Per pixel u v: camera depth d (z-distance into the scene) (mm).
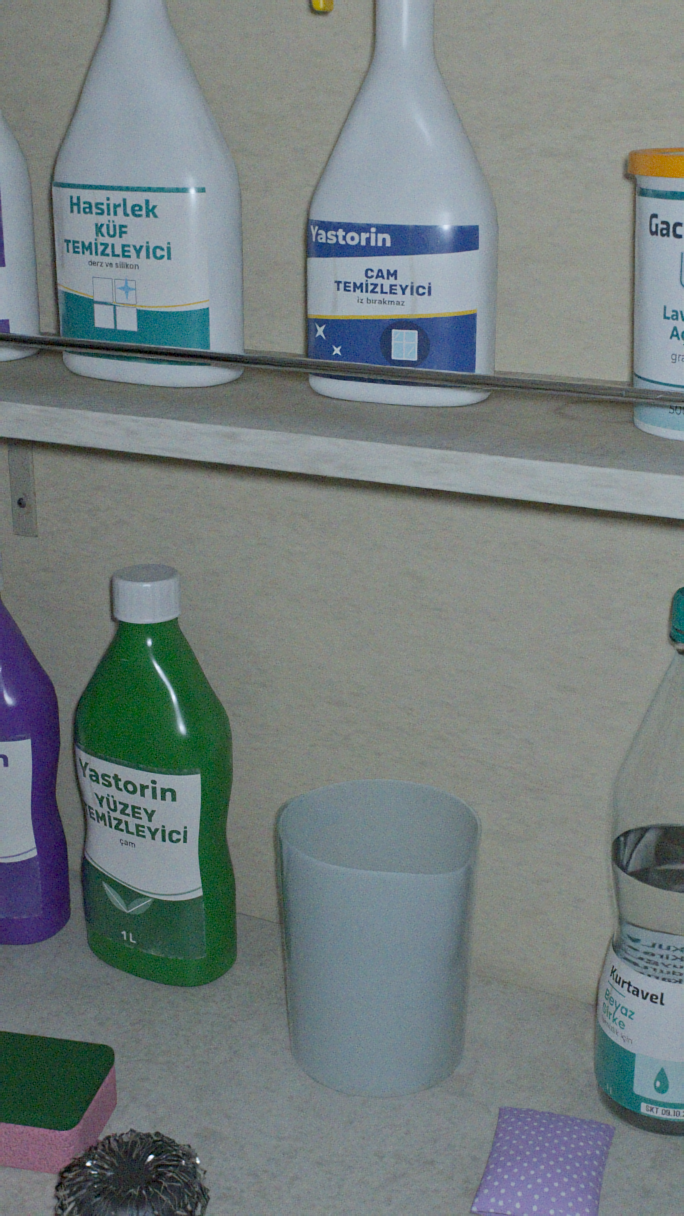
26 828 954
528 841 920
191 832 900
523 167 804
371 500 900
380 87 712
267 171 869
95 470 982
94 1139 794
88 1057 810
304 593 939
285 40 842
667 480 621
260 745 987
